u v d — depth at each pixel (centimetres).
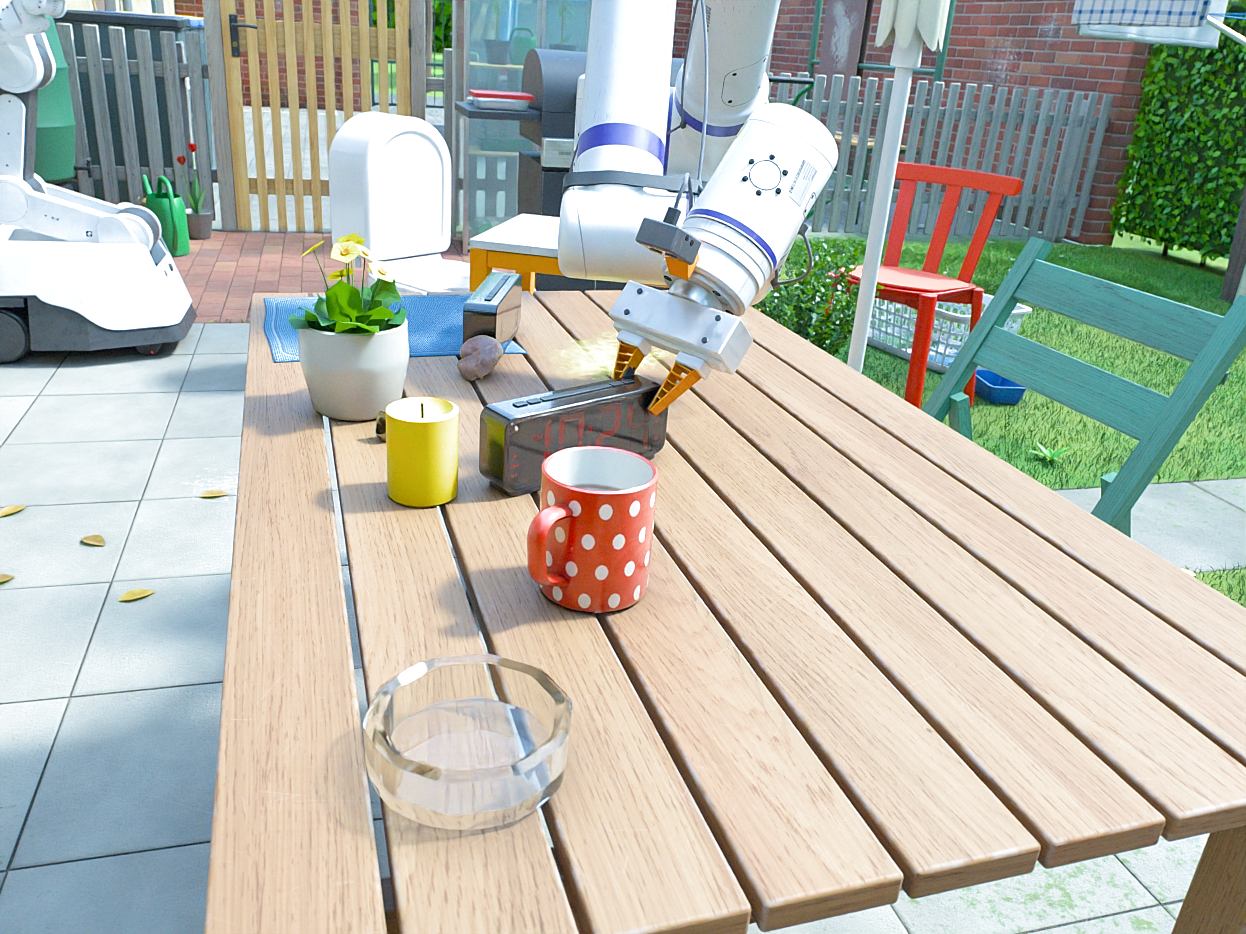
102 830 145.3
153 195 489.3
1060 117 659.6
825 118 1051.4
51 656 183.0
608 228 105.1
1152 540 260.7
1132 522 270.5
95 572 210.9
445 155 321.0
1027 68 748.4
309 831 49.4
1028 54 746.5
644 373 121.3
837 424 109.1
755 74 158.1
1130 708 63.7
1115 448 323.5
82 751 160.4
